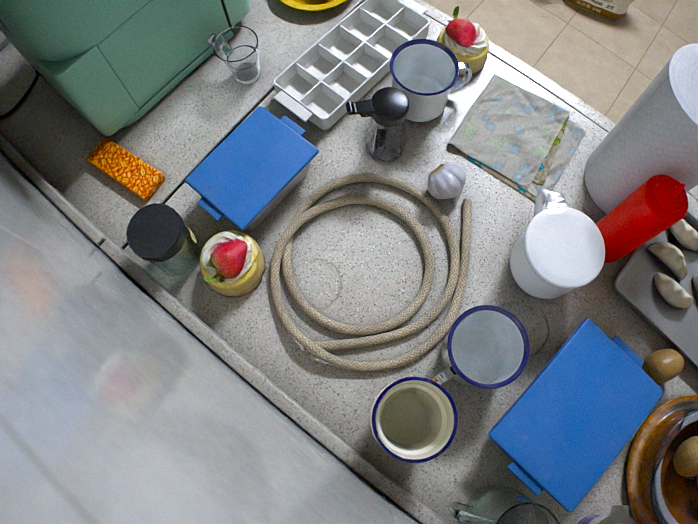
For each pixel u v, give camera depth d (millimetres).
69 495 98
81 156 705
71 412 137
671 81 452
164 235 565
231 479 199
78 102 602
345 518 288
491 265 644
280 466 293
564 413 535
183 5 621
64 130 719
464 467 579
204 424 249
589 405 536
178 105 722
